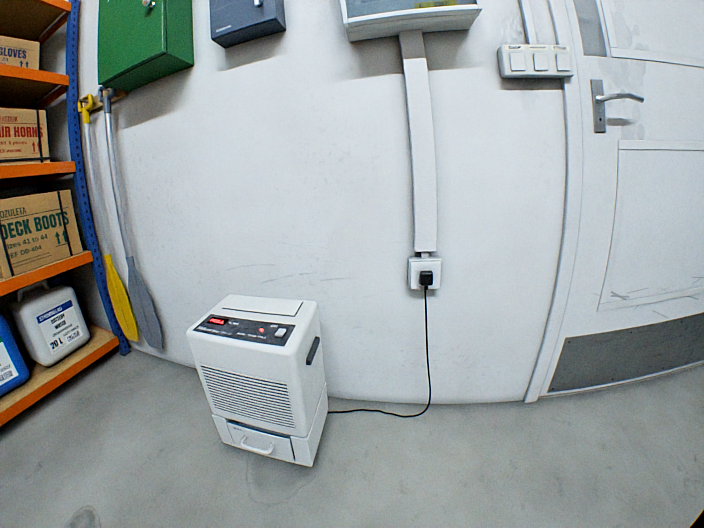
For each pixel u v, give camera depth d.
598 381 0.577
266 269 0.855
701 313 0.409
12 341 0.692
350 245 0.758
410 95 0.611
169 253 0.976
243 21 0.640
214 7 0.654
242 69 0.752
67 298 0.966
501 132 0.583
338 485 0.542
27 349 0.811
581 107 0.500
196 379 1.009
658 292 0.478
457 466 0.527
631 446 0.348
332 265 0.786
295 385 0.529
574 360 0.602
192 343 0.596
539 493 0.370
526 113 0.553
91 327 1.189
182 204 0.910
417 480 0.518
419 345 0.752
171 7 0.664
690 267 0.423
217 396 0.613
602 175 0.510
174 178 0.900
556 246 0.582
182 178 0.889
